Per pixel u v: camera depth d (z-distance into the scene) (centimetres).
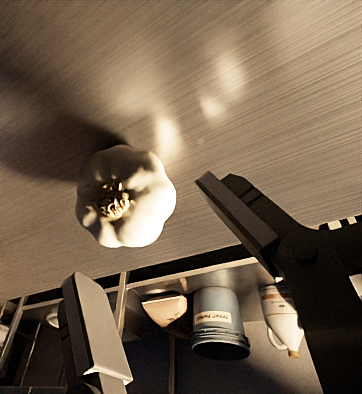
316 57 10.5
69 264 23.8
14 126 14.8
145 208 12.5
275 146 13.3
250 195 9.4
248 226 8.4
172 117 13.1
